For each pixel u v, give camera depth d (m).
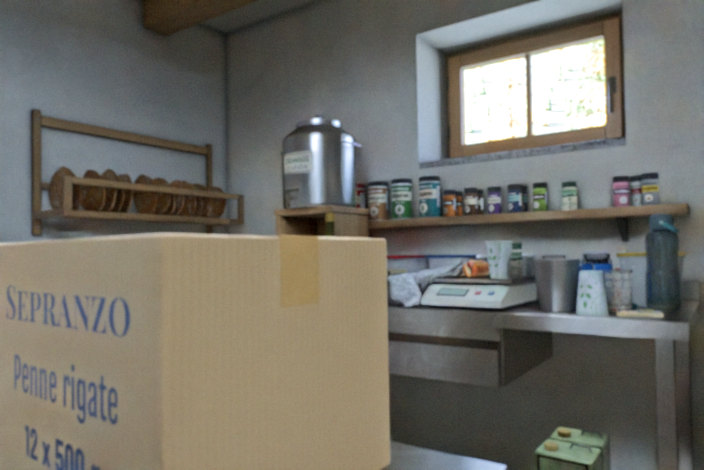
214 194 2.570
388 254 2.374
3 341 0.524
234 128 2.946
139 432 0.373
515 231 2.052
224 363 0.399
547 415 1.976
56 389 0.452
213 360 0.391
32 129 2.132
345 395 0.510
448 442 2.200
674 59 1.758
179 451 0.367
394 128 2.364
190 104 2.787
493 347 1.474
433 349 1.571
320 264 0.487
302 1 2.620
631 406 1.819
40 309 0.473
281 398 0.444
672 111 1.760
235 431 0.405
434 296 1.590
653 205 1.656
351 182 2.095
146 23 2.546
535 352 1.724
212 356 0.391
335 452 0.496
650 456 1.785
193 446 0.376
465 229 2.168
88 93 2.340
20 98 2.113
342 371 0.508
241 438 0.410
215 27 2.903
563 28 2.231
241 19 2.809
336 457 0.497
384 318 0.565
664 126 1.772
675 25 1.758
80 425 0.426
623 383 1.834
